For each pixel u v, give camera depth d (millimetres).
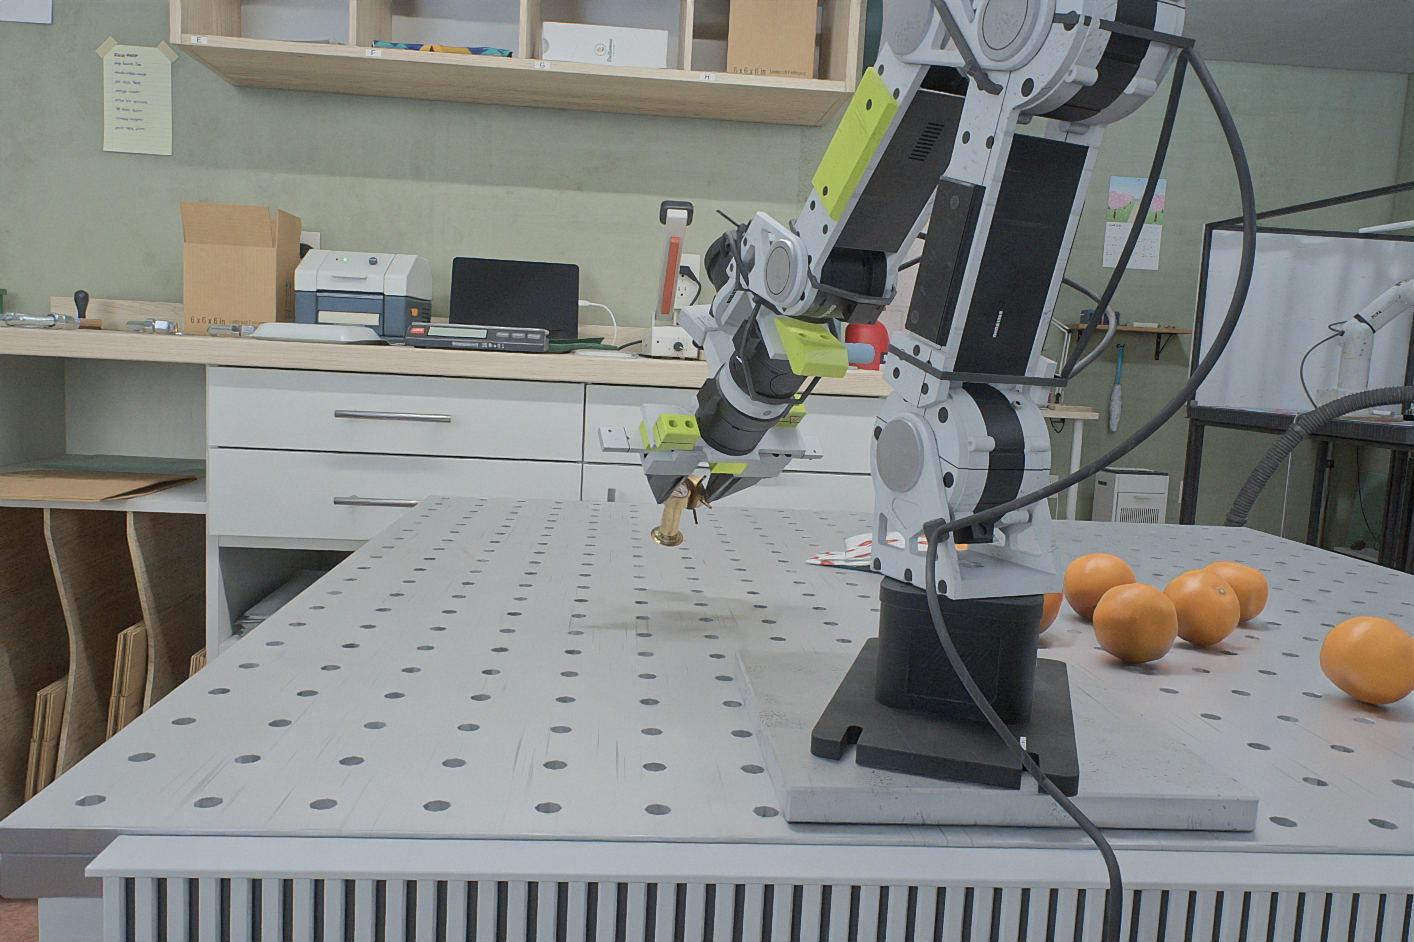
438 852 459
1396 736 667
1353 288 4053
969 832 498
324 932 443
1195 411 3910
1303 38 4759
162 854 445
